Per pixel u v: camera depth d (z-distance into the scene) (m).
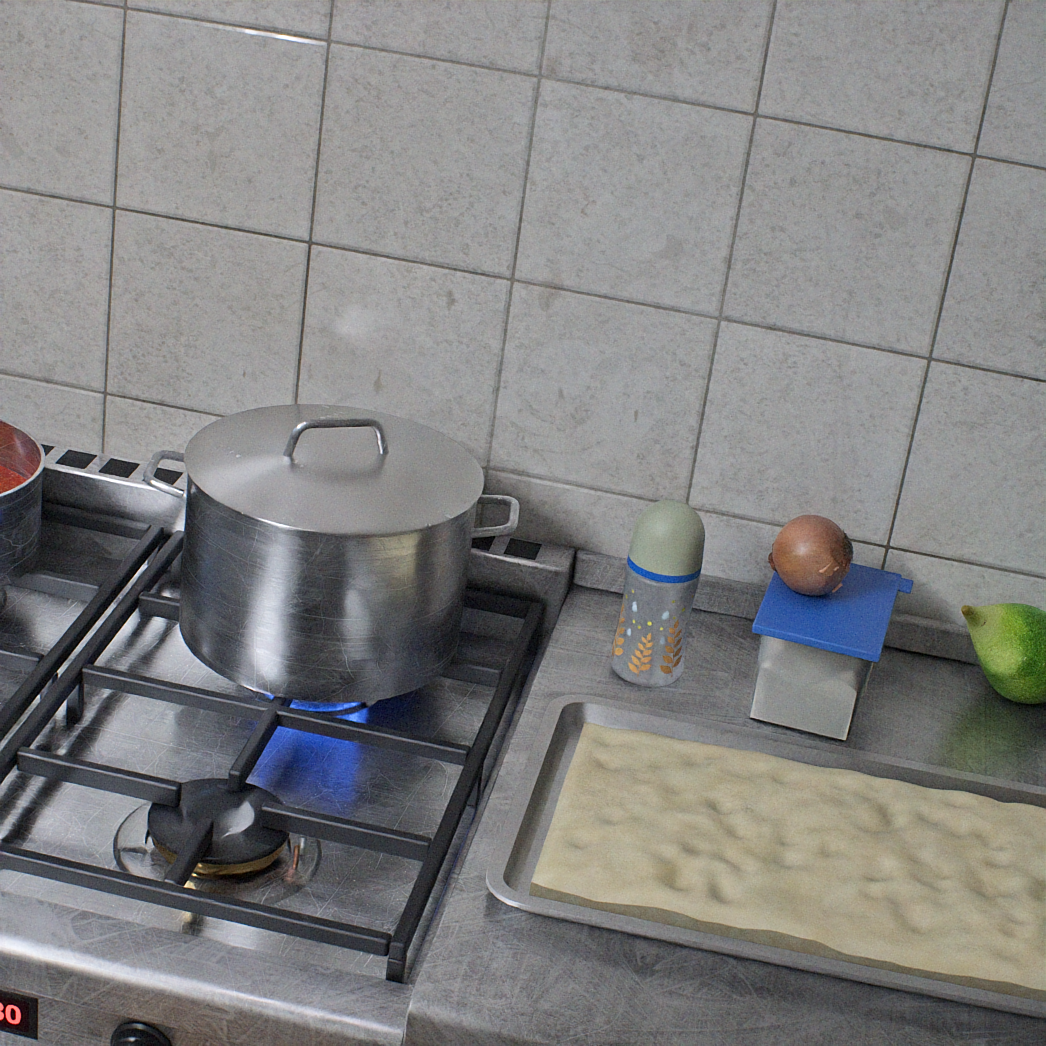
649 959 1.582
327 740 1.894
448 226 1.994
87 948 1.553
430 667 1.893
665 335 2.001
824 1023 1.539
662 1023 1.516
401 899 1.697
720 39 1.874
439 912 1.653
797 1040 1.518
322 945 1.630
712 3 1.862
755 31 1.865
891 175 1.898
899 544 2.049
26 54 1.995
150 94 1.990
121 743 1.844
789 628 1.866
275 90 1.967
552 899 1.624
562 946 1.583
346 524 1.779
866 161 1.897
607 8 1.880
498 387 2.054
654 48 1.888
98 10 1.964
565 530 2.106
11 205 2.064
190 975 1.542
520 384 2.049
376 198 1.995
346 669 1.835
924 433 1.996
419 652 1.870
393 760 1.879
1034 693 1.976
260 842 1.687
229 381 2.103
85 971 1.542
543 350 2.030
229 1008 1.530
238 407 2.113
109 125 2.011
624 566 2.090
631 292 1.989
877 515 2.040
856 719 1.944
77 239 2.067
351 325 2.054
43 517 2.113
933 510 2.027
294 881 1.692
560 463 2.077
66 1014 1.583
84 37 1.978
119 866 1.683
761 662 2.018
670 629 1.919
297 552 1.781
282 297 2.055
